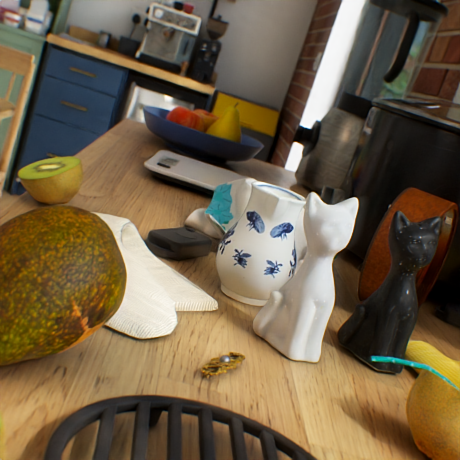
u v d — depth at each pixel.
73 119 3.886
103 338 0.418
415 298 0.507
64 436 0.287
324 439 0.385
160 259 0.601
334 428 0.402
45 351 0.350
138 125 1.379
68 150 3.925
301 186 1.287
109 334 0.426
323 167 1.244
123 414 0.344
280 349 0.484
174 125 1.167
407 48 1.149
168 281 0.527
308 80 3.627
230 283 0.555
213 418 0.349
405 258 0.496
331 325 0.577
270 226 0.545
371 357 0.396
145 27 4.236
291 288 0.485
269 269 0.542
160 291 0.478
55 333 0.342
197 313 0.506
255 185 0.549
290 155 3.462
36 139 3.907
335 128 1.241
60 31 4.149
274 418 0.390
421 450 0.399
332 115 1.262
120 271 0.368
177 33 4.032
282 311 0.487
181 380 0.398
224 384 0.411
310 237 0.473
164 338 0.446
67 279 0.339
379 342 0.506
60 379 0.357
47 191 0.627
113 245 0.368
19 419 0.313
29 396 0.333
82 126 3.896
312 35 4.016
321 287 0.473
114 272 0.361
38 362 0.366
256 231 0.545
